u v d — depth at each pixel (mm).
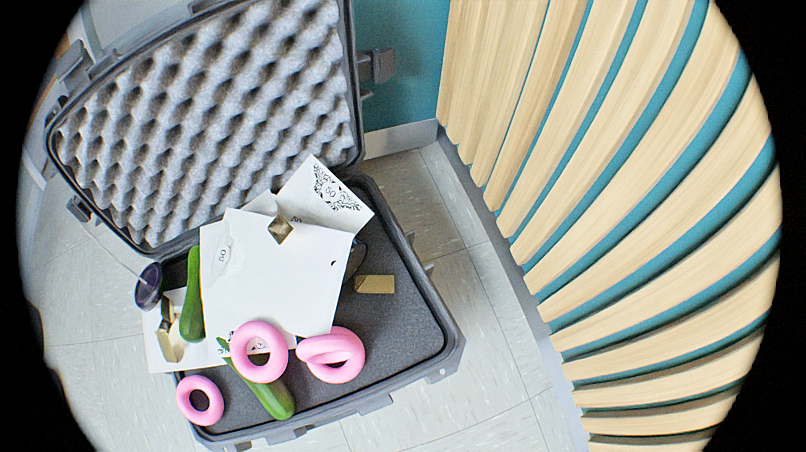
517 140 378
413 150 705
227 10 217
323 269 354
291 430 317
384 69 389
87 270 520
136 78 214
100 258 542
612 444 260
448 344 381
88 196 257
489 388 465
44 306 425
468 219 622
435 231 608
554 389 456
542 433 415
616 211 245
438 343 392
